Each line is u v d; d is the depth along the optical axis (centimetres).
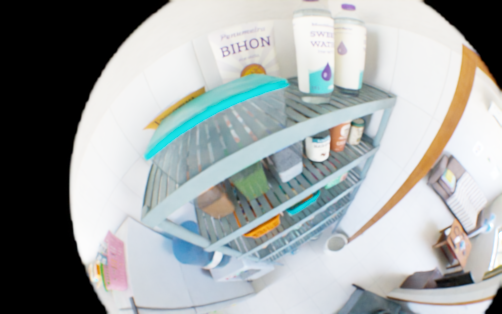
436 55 11.0
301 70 24.8
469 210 116.9
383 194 73.9
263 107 33.1
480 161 91.7
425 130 34.1
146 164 36.2
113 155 19.5
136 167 32.7
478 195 102.6
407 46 17.6
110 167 19.9
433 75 18.0
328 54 20.2
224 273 81.5
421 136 37.0
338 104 31.2
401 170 54.6
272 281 155.3
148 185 22.3
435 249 140.2
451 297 30.4
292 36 33.5
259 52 26.5
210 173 21.7
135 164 31.6
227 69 27.1
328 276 153.8
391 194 67.7
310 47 18.7
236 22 19.6
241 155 23.2
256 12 18.5
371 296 88.3
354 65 24.8
